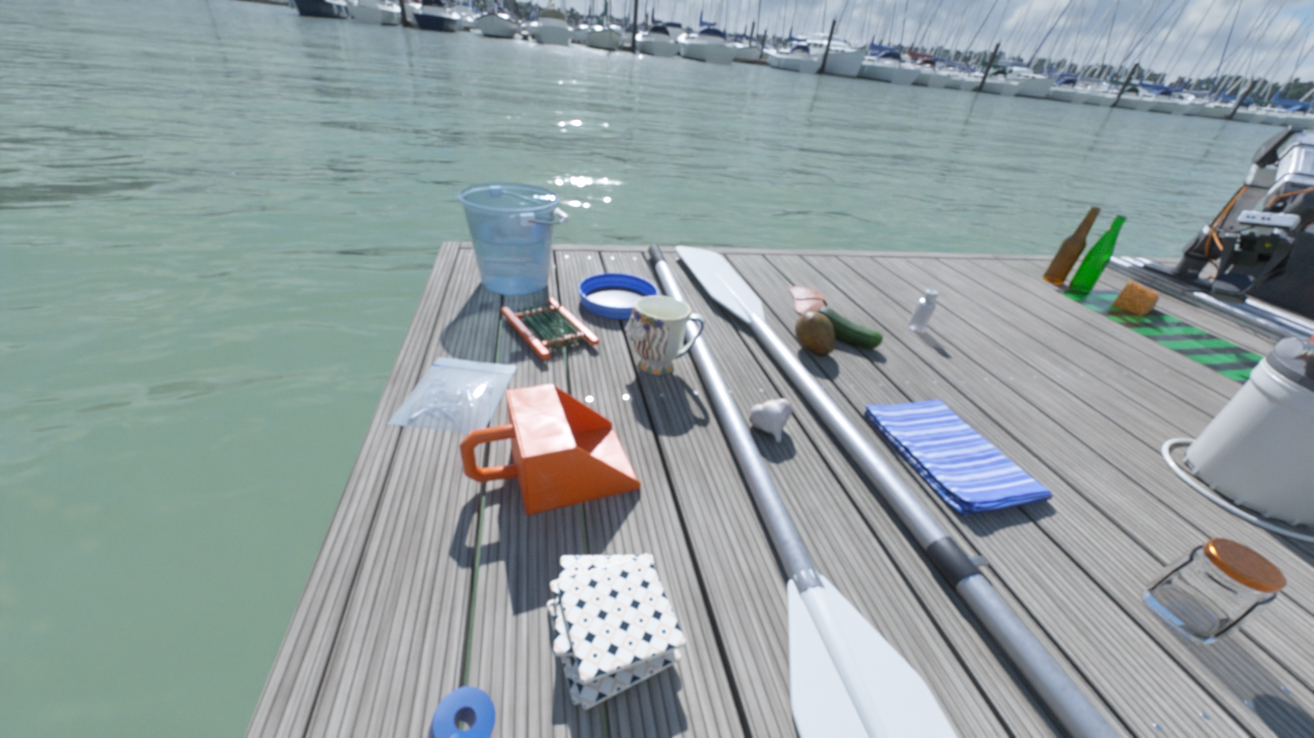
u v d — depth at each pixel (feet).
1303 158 4.010
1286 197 3.916
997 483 2.349
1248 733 1.569
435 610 1.619
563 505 2.015
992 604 1.721
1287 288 5.008
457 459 2.183
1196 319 4.524
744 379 2.947
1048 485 2.429
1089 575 2.014
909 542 2.051
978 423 2.809
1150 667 1.703
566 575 1.646
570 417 2.311
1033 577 1.967
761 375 3.002
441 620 1.595
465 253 4.111
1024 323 4.061
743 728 1.480
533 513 1.974
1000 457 2.505
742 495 2.174
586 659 1.405
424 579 1.705
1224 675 1.703
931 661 1.643
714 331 3.410
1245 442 2.384
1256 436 2.344
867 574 1.900
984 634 1.743
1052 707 1.509
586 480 1.982
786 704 1.490
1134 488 2.474
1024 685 1.609
